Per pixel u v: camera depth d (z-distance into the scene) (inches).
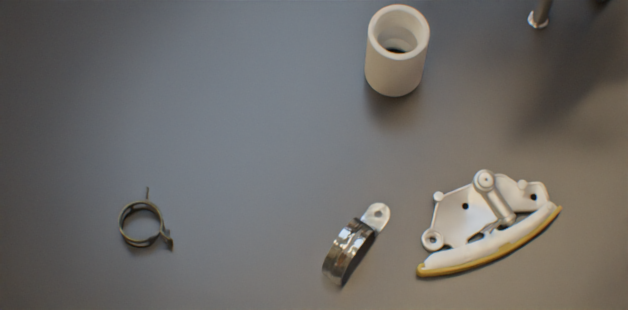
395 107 42.80
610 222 41.64
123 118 42.59
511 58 43.39
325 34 43.59
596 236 41.49
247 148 42.31
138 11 43.80
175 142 42.35
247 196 41.80
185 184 41.91
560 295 40.88
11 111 42.64
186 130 42.48
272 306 40.70
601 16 43.91
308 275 41.02
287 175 42.04
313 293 40.84
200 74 43.10
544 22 43.50
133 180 41.94
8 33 43.51
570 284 41.00
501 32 43.68
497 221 41.62
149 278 40.93
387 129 42.56
